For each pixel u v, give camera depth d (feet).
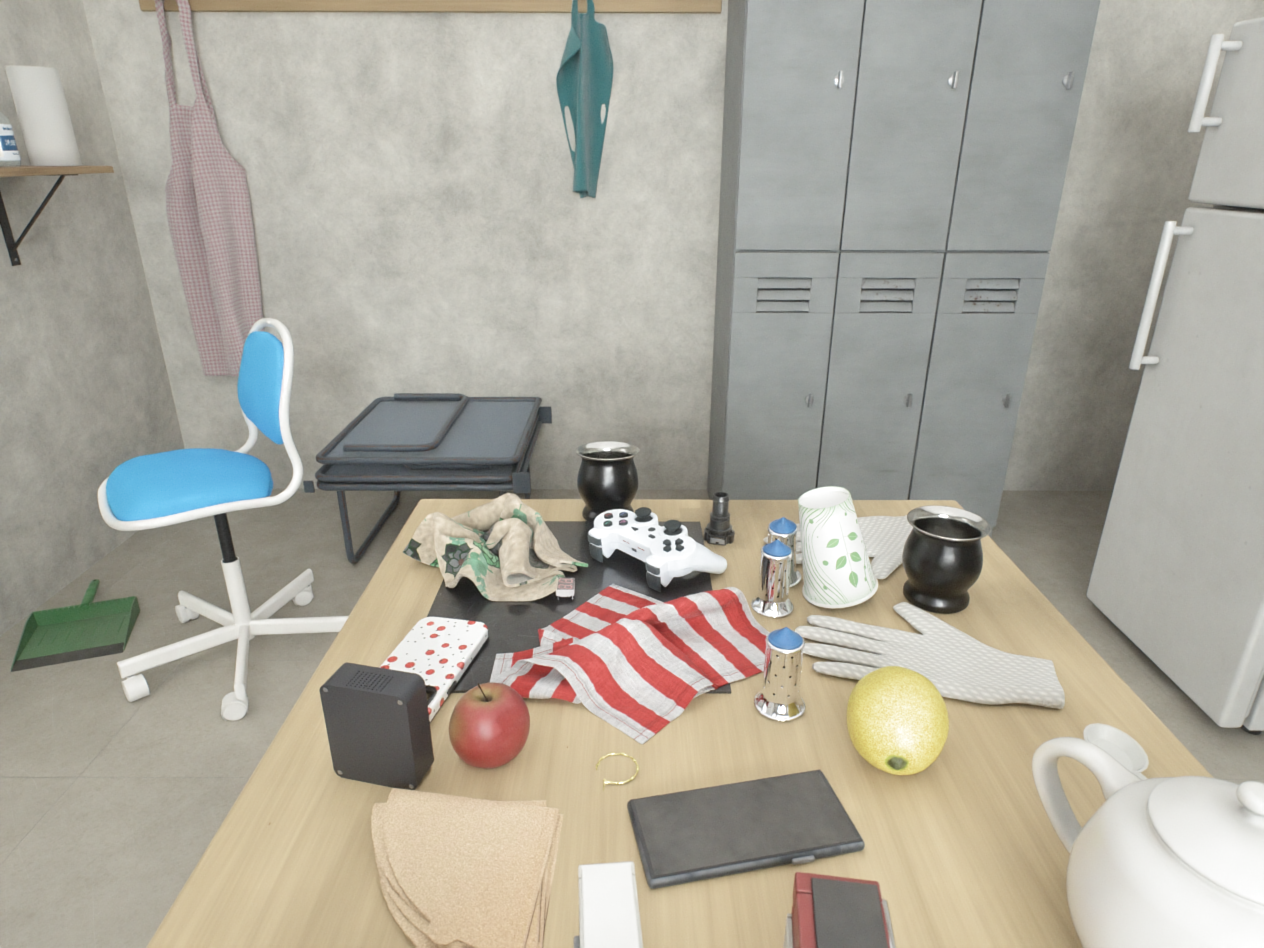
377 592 2.817
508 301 8.928
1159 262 5.912
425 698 1.927
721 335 8.300
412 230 8.633
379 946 1.561
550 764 2.027
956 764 2.031
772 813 1.839
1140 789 1.474
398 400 9.146
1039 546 8.414
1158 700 6.044
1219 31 7.901
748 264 7.341
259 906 1.643
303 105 8.159
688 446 9.596
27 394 7.104
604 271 8.800
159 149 8.320
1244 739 5.644
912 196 7.112
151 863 4.634
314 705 2.240
